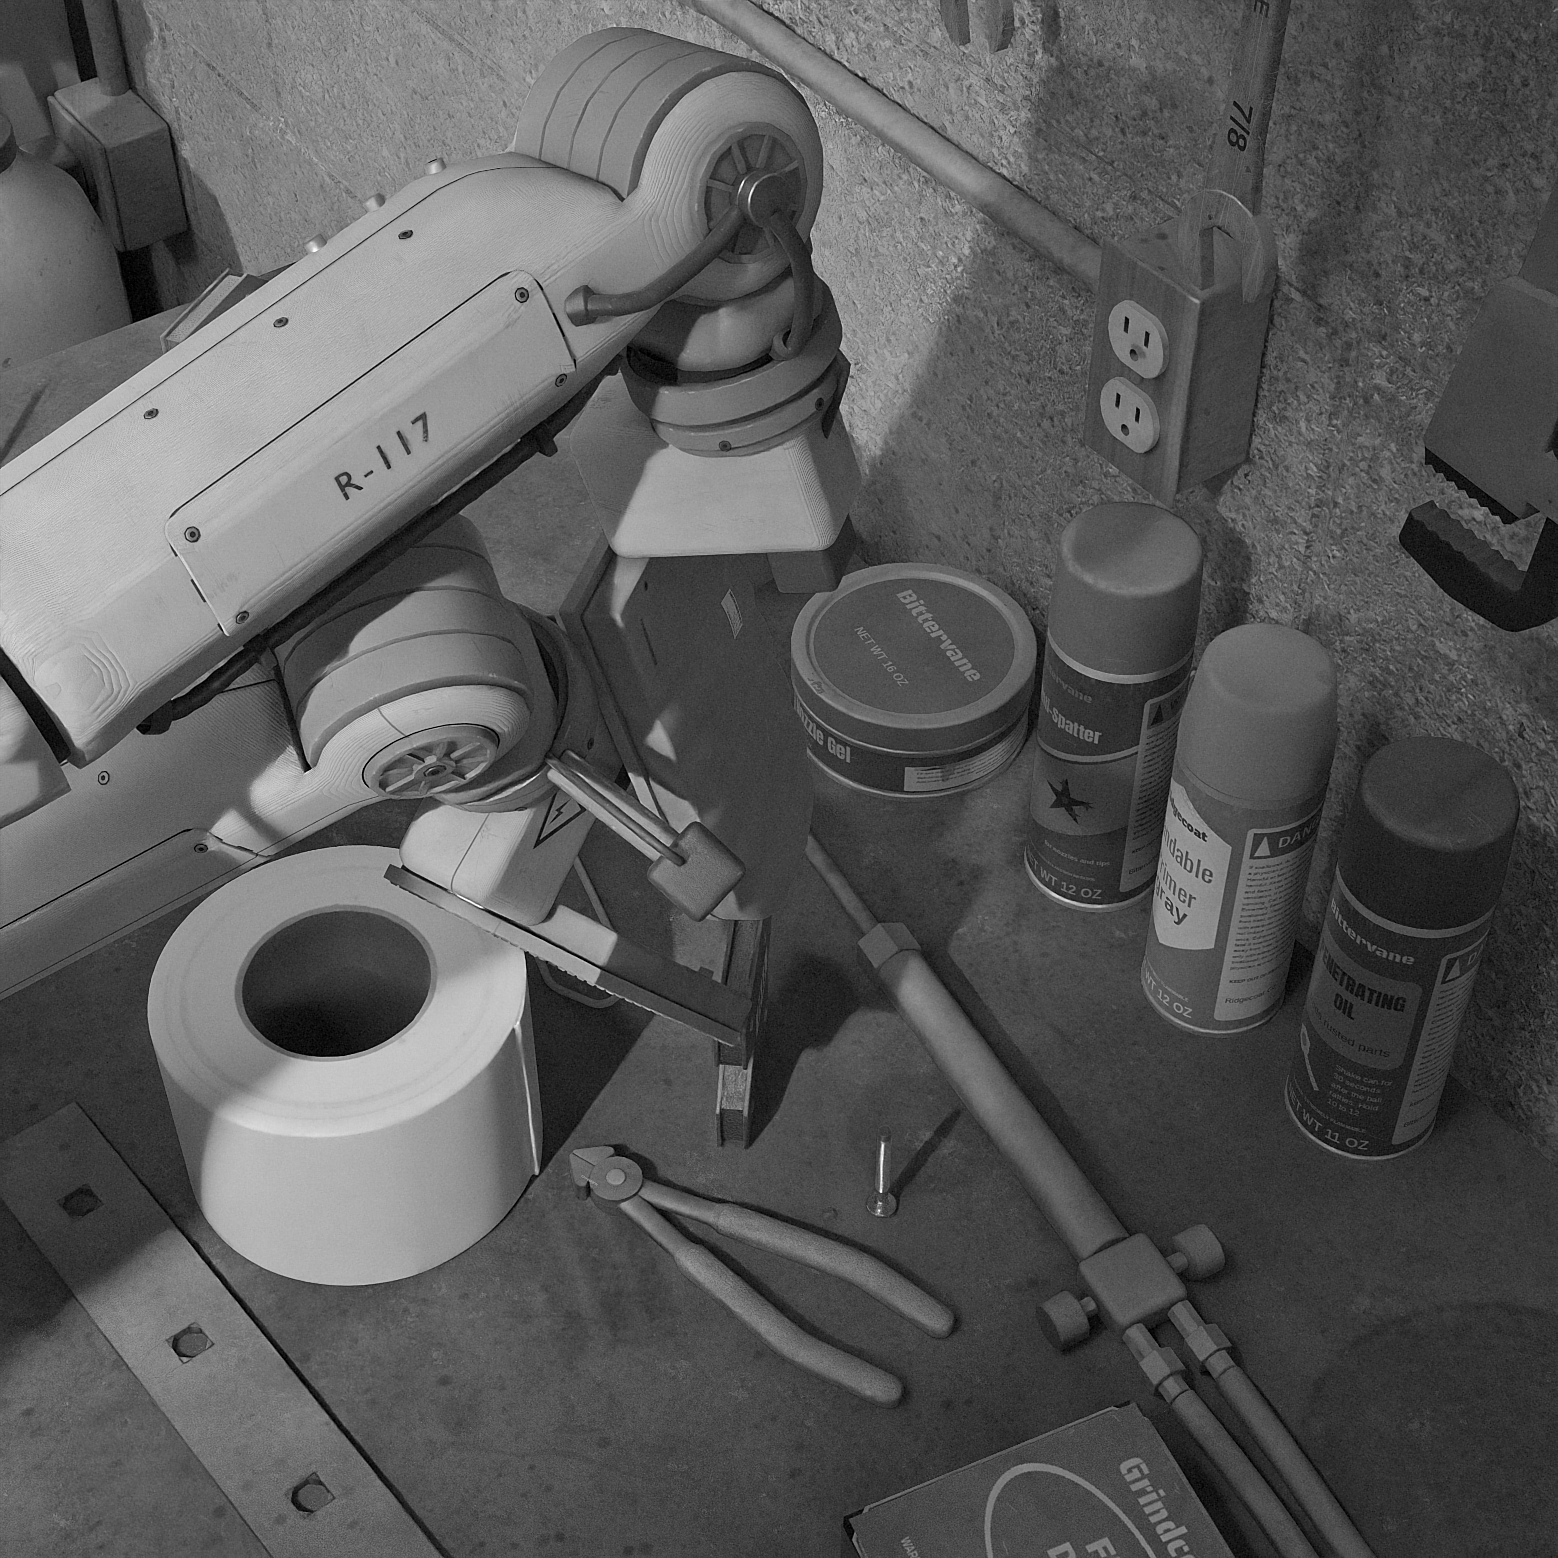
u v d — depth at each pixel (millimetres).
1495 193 947
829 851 1256
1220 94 1047
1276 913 1120
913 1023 1160
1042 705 1171
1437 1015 1057
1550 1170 1122
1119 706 1133
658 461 826
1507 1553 996
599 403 841
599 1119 1143
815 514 823
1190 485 1115
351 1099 1017
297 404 691
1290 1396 1045
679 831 909
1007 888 1239
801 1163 1126
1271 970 1150
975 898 1234
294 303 704
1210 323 1054
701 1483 1018
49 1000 1192
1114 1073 1160
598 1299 1078
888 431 1377
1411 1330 1066
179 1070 1028
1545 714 1045
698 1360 1057
